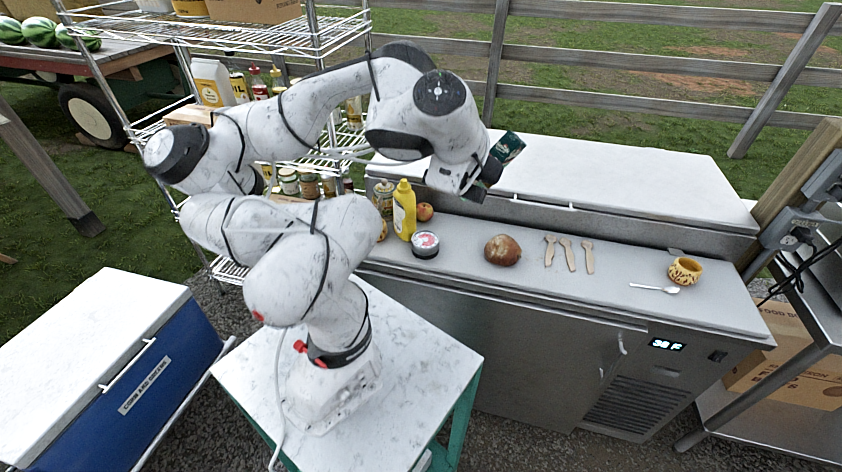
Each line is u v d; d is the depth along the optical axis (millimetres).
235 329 1865
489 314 1020
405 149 529
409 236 1045
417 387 733
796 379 1271
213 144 631
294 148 626
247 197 513
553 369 1114
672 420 1547
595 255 1030
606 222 1054
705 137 3628
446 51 3438
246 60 4042
